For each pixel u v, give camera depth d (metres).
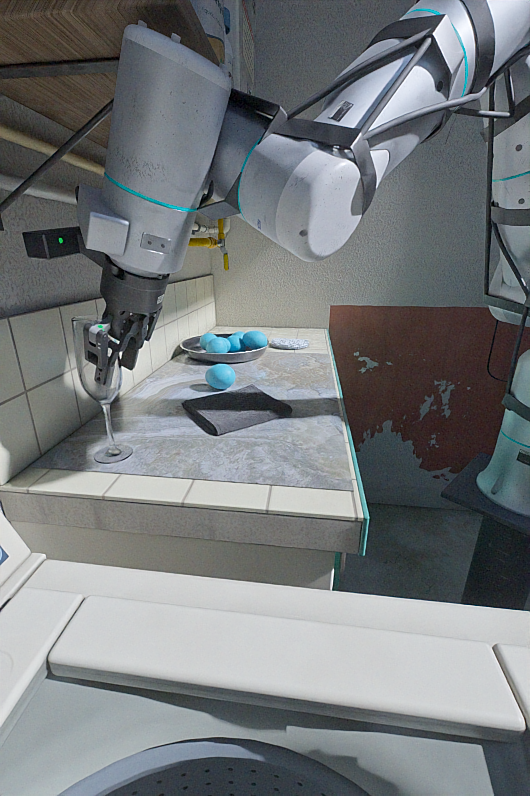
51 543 0.539
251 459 0.569
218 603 0.314
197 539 0.500
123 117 0.324
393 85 0.322
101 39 0.362
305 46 1.262
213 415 0.685
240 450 0.595
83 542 0.530
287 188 0.331
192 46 0.374
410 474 1.781
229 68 0.661
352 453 0.589
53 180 0.597
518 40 0.376
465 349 1.543
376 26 1.219
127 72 0.309
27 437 0.549
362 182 0.342
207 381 0.857
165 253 0.394
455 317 1.504
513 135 0.497
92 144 0.696
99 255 0.434
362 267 1.484
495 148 0.525
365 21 1.218
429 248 1.429
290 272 1.526
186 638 0.269
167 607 0.293
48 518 0.516
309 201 0.322
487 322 1.495
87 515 0.505
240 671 0.248
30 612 0.289
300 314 1.581
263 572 0.505
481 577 0.752
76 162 0.618
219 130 0.358
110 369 0.485
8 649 0.262
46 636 0.271
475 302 1.475
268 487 0.504
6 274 0.513
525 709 0.228
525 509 0.638
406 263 1.458
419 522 1.727
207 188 0.420
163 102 0.310
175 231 0.385
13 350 0.516
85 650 0.261
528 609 1.303
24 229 0.541
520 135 0.492
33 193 0.524
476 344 1.530
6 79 0.444
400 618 0.301
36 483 0.514
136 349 0.534
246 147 0.357
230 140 0.368
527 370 0.608
